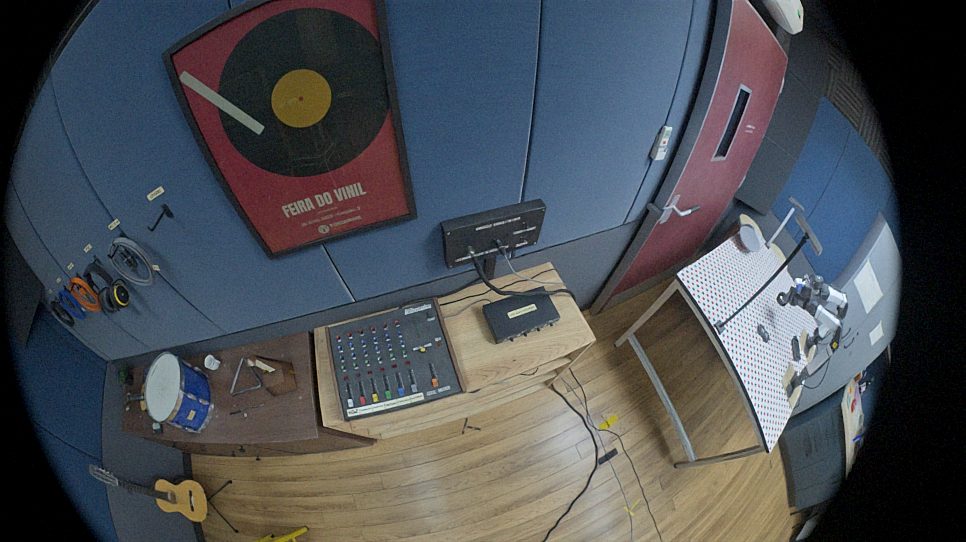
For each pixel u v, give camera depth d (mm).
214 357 929
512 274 1163
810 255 866
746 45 397
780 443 720
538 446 1344
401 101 524
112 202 340
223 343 931
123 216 386
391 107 512
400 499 1177
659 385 1274
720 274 1026
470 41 459
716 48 461
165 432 643
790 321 743
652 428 1279
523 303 1017
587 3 412
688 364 1499
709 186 1052
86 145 193
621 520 933
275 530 929
